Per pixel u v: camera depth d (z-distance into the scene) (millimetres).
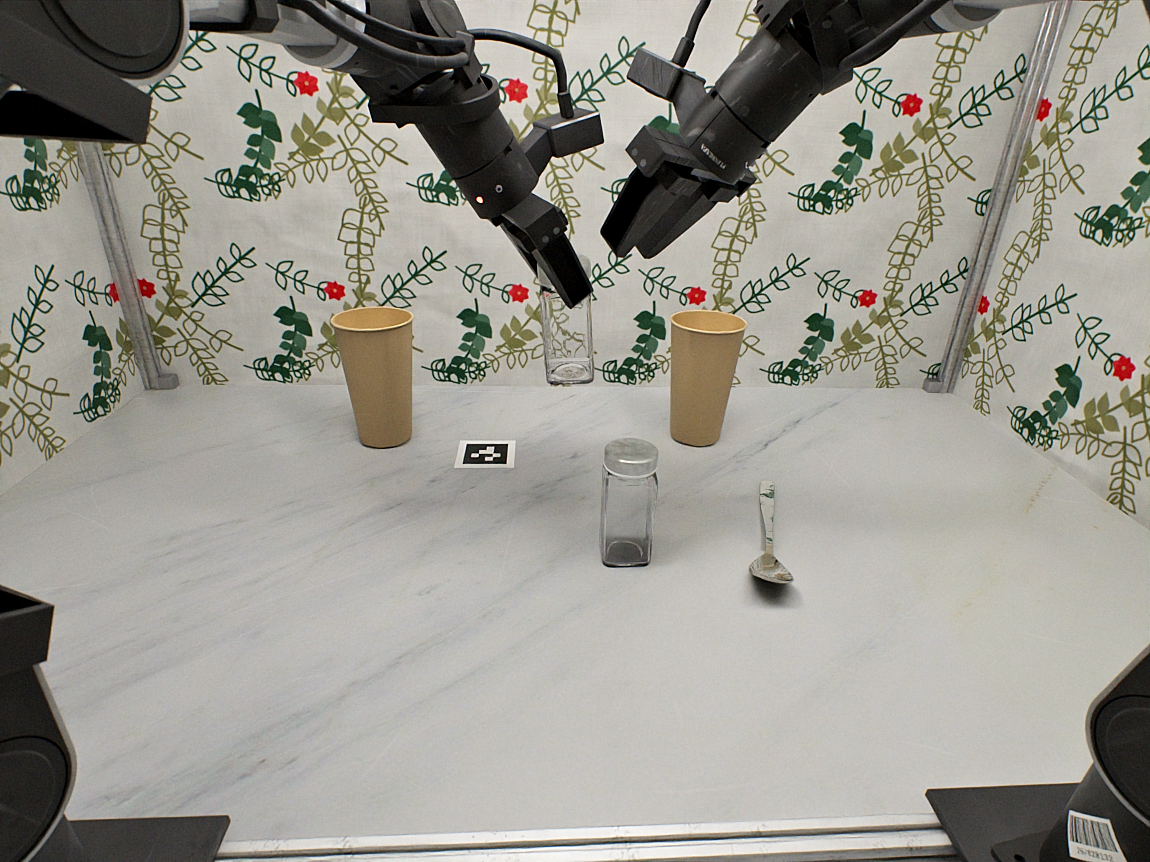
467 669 479
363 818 377
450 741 424
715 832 355
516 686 466
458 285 892
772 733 437
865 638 520
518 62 778
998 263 891
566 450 788
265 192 825
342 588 554
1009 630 532
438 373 947
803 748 428
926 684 479
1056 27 781
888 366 985
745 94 428
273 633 505
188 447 767
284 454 759
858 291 929
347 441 792
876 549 627
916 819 365
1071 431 769
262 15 296
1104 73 723
